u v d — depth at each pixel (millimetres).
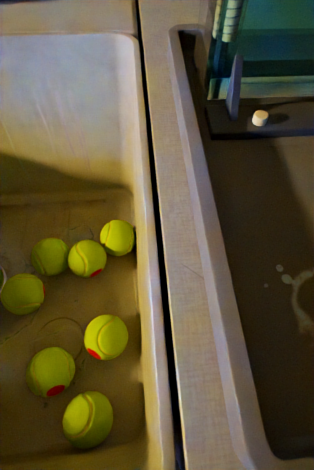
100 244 594
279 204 260
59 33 407
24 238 597
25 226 611
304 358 196
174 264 236
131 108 488
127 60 433
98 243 544
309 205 260
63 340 500
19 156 566
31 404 452
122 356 489
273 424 177
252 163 284
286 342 201
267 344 200
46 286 547
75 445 390
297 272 227
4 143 540
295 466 143
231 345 171
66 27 416
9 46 412
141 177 301
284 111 308
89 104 492
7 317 517
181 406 187
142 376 470
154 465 211
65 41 413
